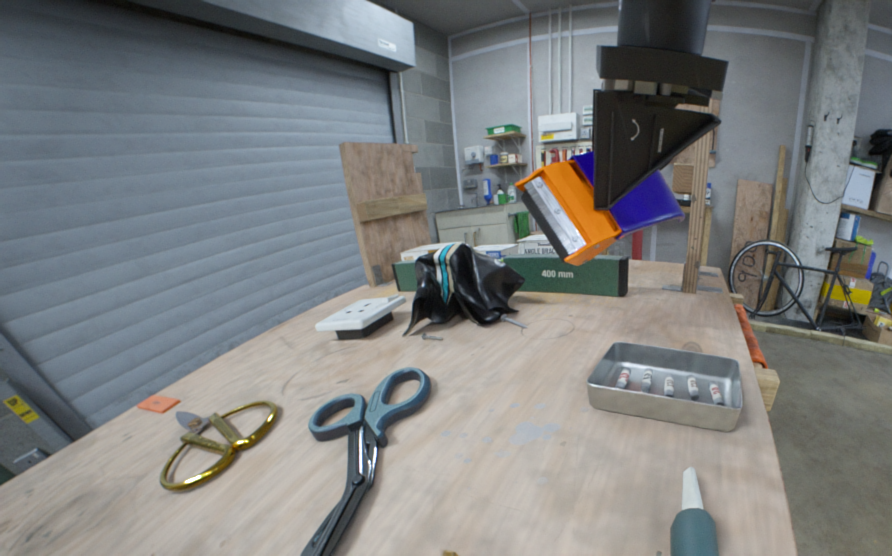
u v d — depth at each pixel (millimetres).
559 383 231
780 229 2461
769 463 170
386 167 451
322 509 126
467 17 1626
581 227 205
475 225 2545
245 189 958
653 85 139
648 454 175
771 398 325
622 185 195
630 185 194
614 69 125
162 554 80
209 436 157
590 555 125
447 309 315
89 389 478
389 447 169
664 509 145
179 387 215
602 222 211
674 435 188
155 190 577
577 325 321
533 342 287
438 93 2062
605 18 1719
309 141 1205
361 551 113
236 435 151
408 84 1734
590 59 1950
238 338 1113
